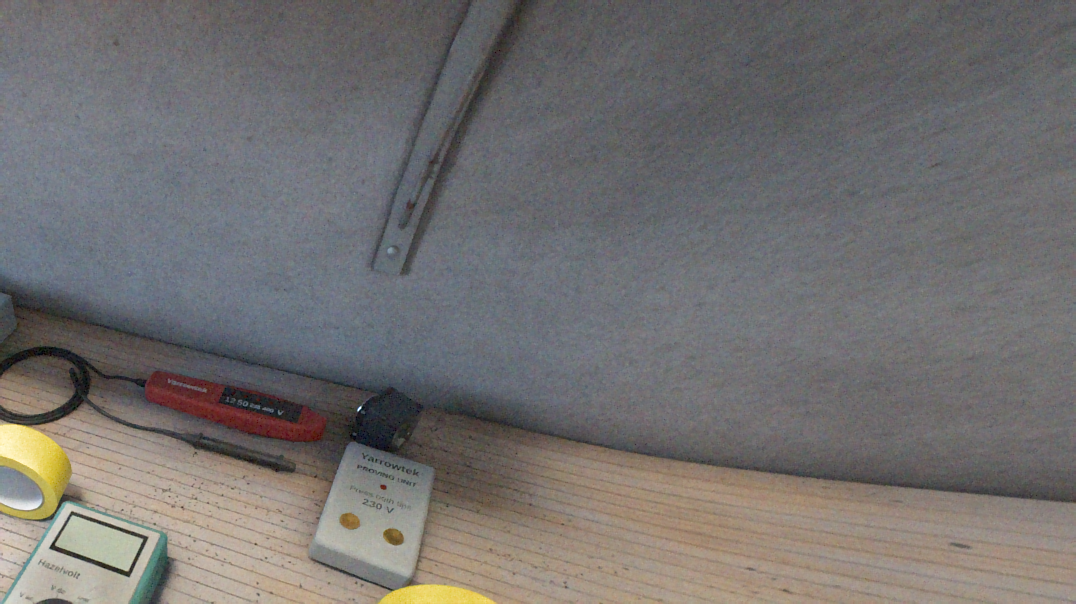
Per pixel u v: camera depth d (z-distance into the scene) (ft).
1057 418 1.493
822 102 1.220
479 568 1.437
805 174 1.271
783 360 1.466
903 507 1.572
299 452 1.698
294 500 1.578
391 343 1.737
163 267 1.845
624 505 1.566
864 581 1.445
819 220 1.309
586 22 1.190
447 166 1.364
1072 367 1.433
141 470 1.651
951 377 1.457
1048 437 1.517
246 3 1.300
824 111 1.226
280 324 1.833
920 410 1.505
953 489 1.610
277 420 1.682
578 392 1.629
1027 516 1.562
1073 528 1.545
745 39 1.183
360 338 1.764
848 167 1.264
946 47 1.190
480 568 1.437
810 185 1.280
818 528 1.529
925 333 1.411
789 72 1.201
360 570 1.386
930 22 1.176
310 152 1.449
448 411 1.806
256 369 1.943
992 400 1.480
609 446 1.712
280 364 1.941
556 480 1.625
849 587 1.434
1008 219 1.303
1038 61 1.201
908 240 1.322
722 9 1.169
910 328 1.407
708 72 1.204
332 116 1.379
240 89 1.411
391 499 1.463
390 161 1.398
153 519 1.536
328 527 1.407
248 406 1.717
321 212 1.542
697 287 1.396
